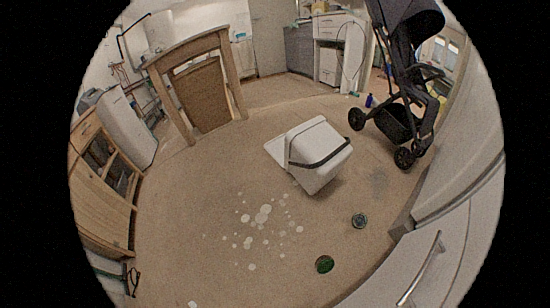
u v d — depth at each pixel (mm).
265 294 311
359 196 525
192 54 470
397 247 262
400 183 527
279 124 910
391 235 373
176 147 903
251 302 287
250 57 1568
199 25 1399
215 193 594
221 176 660
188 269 341
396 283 129
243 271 368
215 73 672
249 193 586
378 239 388
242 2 1418
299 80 1593
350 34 728
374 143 728
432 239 131
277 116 984
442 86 1330
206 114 840
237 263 388
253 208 538
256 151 756
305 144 399
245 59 1547
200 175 675
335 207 509
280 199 557
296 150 421
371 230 419
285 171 649
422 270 75
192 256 385
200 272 344
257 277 355
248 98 1306
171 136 1059
